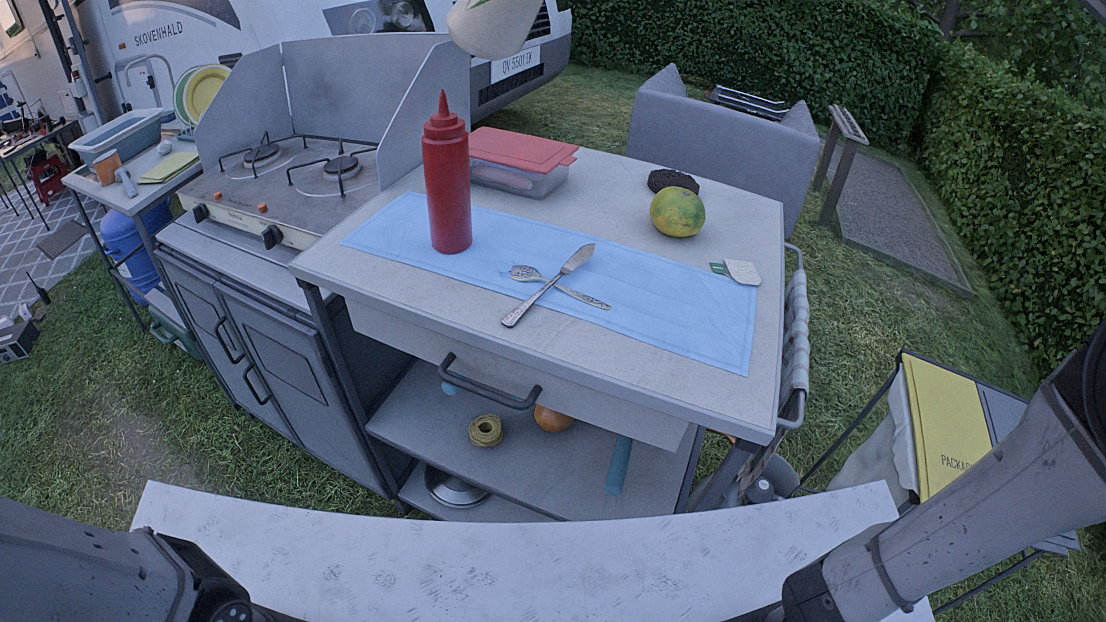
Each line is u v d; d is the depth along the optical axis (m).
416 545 0.385
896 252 2.278
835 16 3.101
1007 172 1.953
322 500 1.118
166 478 1.062
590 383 0.472
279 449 1.214
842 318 1.804
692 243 0.648
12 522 0.099
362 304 0.560
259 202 0.737
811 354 1.624
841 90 3.530
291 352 0.743
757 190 1.576
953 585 0.923
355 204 0.726
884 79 3.260
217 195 0.747
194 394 1.309
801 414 0.486
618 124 3.222
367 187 0.770
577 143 2.892
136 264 1.450
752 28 3.559
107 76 1.553
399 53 0.853
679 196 0.618
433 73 0.723
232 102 0.886
